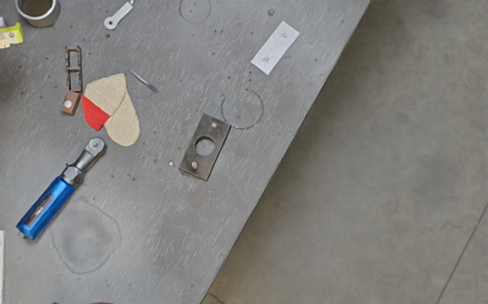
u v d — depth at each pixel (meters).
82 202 1.431
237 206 1.426
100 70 1.476
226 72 1.472
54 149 1.449
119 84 1.458
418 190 2.331
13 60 1.481
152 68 1.475
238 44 1.481
